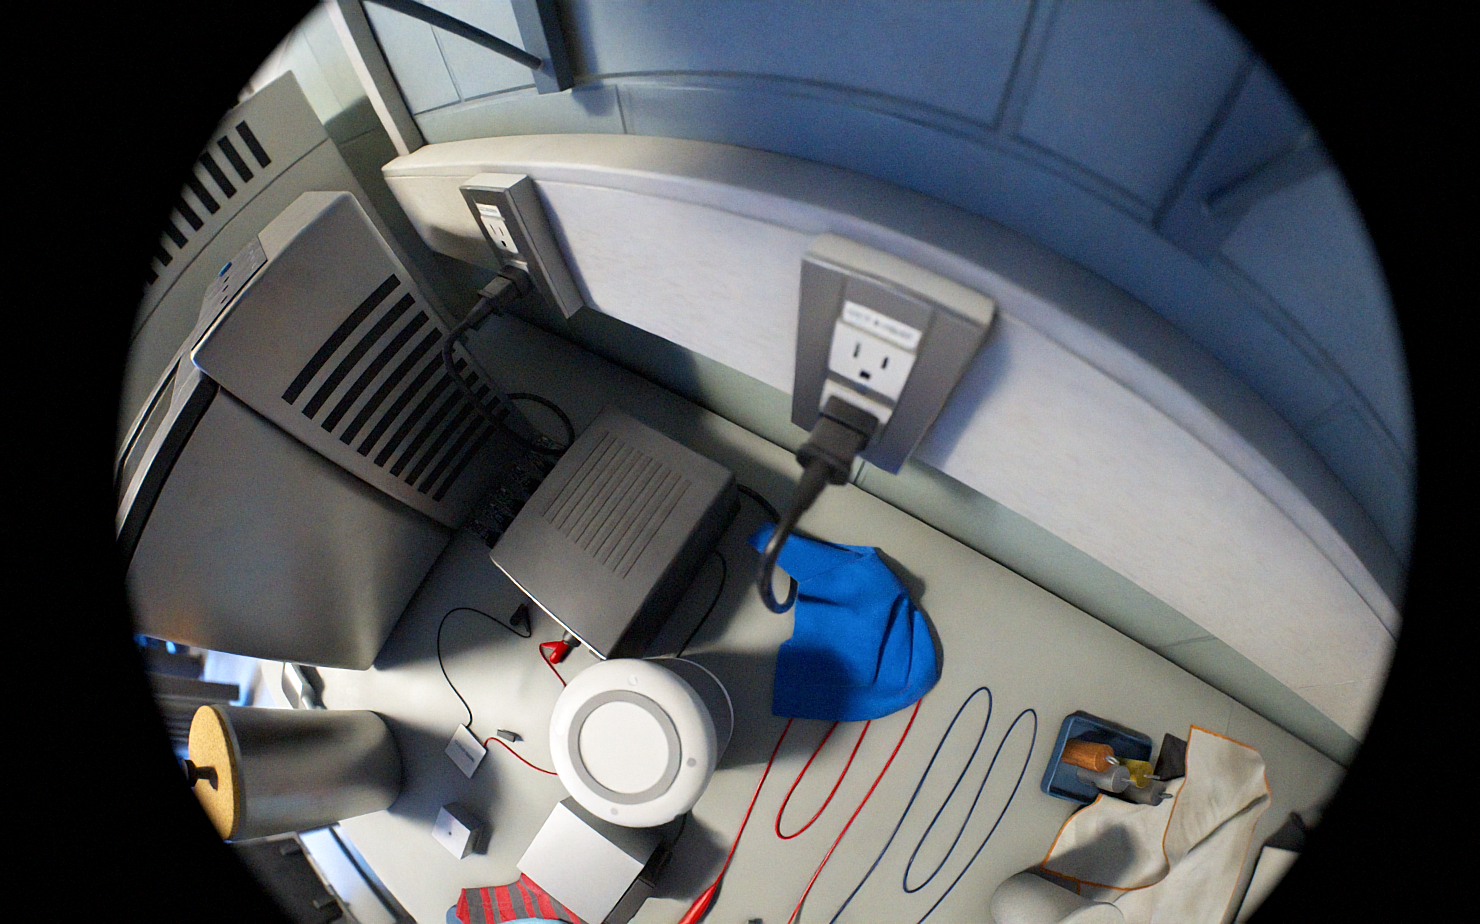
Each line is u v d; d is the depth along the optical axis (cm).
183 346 12.6
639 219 18.1
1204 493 11.7
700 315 22.7
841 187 14.3
